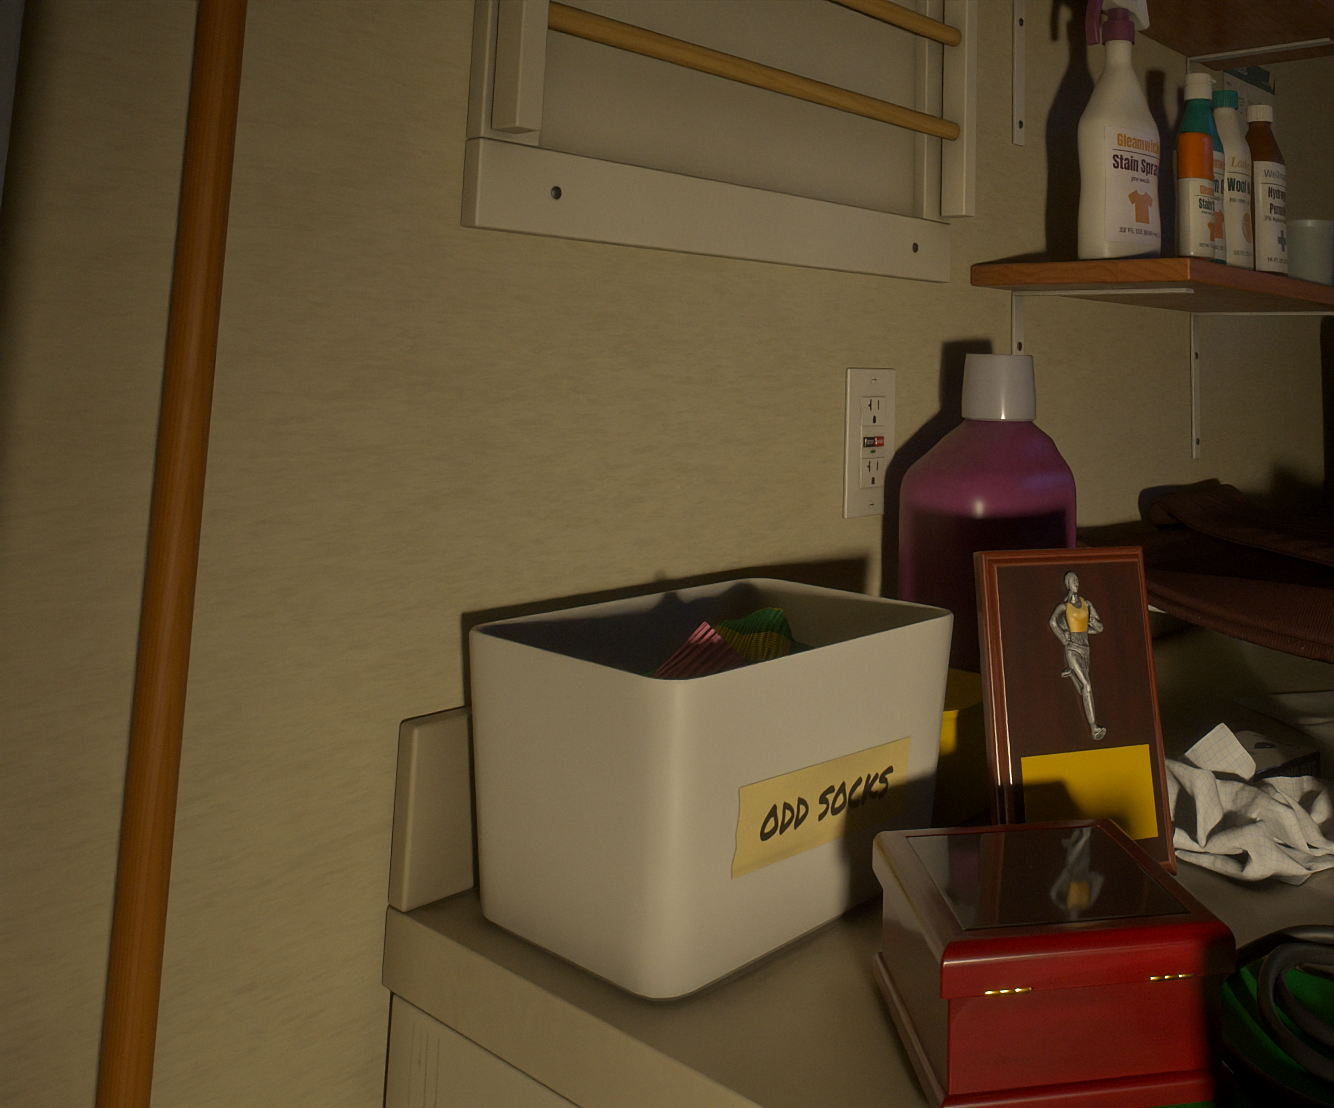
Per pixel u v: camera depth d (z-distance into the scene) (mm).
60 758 593
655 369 908
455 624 765
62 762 594
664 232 897
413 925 696
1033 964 524
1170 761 820
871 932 697
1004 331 1292
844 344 1082
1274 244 1484
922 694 771
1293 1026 600
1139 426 1526
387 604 730
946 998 515
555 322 839
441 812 726
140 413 631
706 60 908
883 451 1107
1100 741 779
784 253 998
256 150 687
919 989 564
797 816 678
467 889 738
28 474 590
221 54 620
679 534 915
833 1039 585
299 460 694
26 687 584
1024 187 1344
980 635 784
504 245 811
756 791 652
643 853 616
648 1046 576
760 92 1007
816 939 687
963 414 1073
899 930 604
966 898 566
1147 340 1559
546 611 818
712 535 942
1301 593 1002
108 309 622
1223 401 1738
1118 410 1484
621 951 622
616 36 842
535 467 819
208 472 655
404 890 706
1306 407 2006
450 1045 663
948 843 631
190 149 612
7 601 580
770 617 780
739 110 986
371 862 712
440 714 744
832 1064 565
